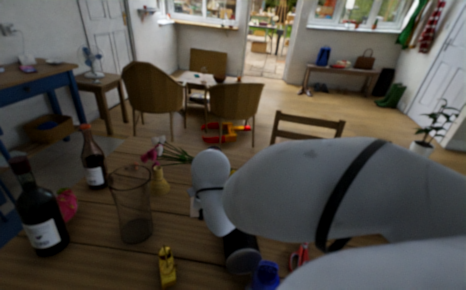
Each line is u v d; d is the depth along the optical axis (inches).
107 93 127.02
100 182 36.61
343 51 182.40
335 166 7.18
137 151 46.55
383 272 4.02
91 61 101.00
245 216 8.54
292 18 278.53
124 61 137.15
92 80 97.15
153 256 28.71
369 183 7.18
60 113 95.23
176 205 35.51
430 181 7.01
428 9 147.70
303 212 6.78
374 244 32.98
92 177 35.78
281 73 227.48
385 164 7.52
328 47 174.22
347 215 7.05
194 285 26.32
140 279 26.51
